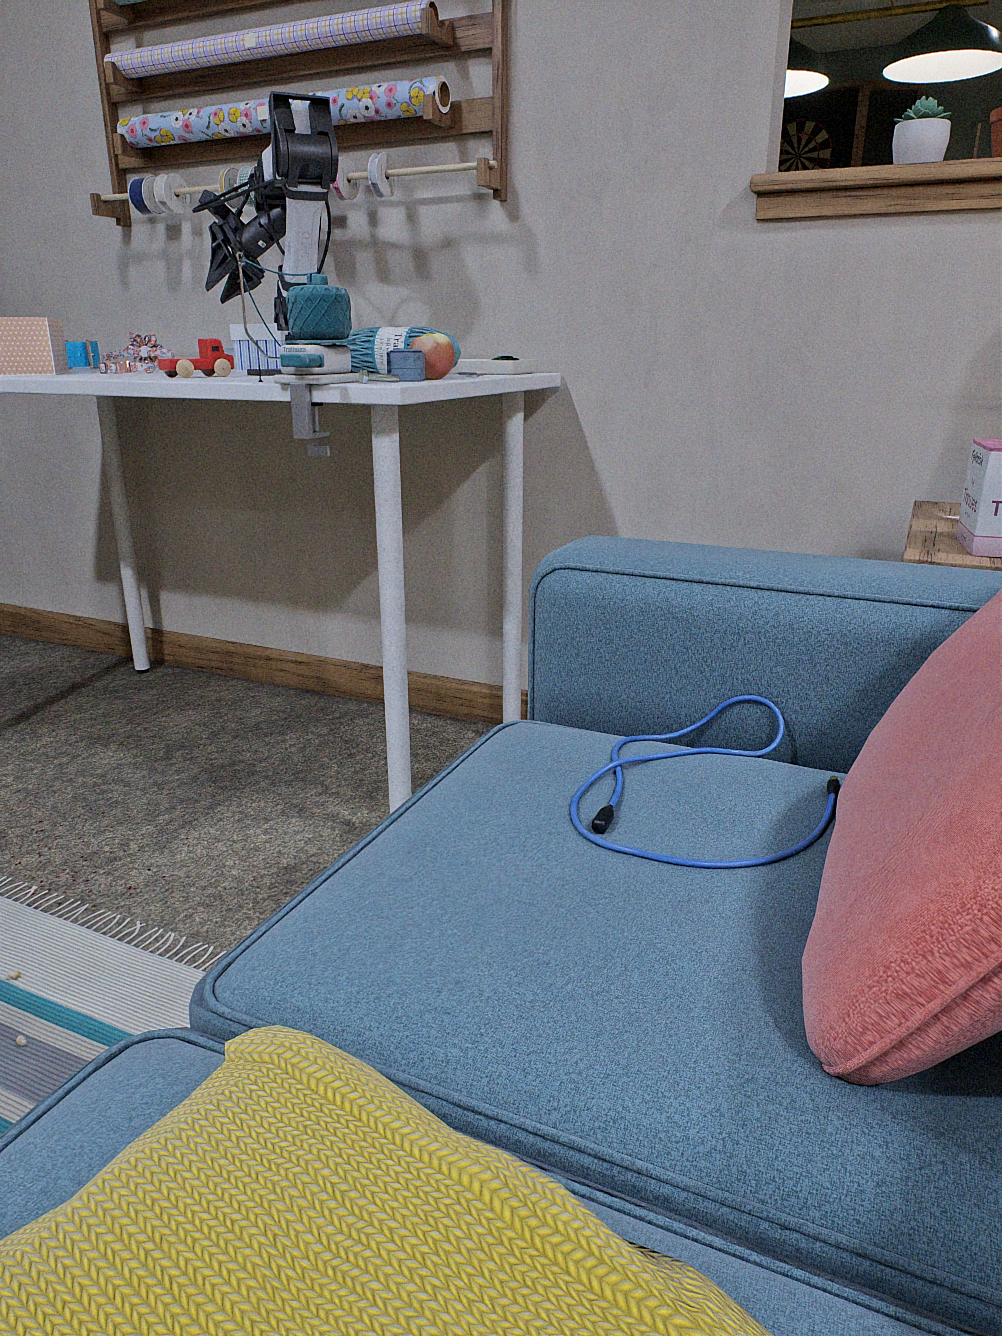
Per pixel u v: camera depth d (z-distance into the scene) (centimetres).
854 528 161.2
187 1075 50.7
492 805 81.3
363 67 172.1
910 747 59.6
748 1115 48.3
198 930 133.3
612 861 72.6
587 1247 24.9
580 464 179.0
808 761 93.1
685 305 161.7
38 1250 24.8
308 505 209.5
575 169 162.5
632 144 157.3
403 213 178.5
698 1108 49.0
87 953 127.4
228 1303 23.3
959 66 290.0
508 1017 56.0
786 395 159.2
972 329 144.6
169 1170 27.1
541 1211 25.7
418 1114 29.4
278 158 141.6
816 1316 38.3
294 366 124.0
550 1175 46.2
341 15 163.7
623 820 78.8
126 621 246.6
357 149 178.5
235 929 133.5
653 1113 49.3
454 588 199.8
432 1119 29.4
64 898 140.9
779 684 91.8
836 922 52.0
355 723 205.6
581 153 161.3
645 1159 48.0
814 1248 43.6
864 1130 46.9
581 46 155.9
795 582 90.5
